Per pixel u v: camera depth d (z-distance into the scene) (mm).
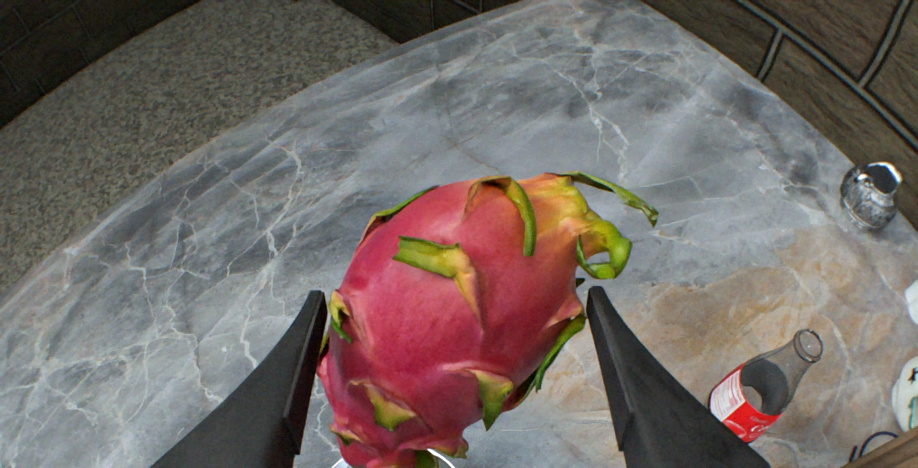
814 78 777
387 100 713
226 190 675
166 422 569
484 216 161
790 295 572
